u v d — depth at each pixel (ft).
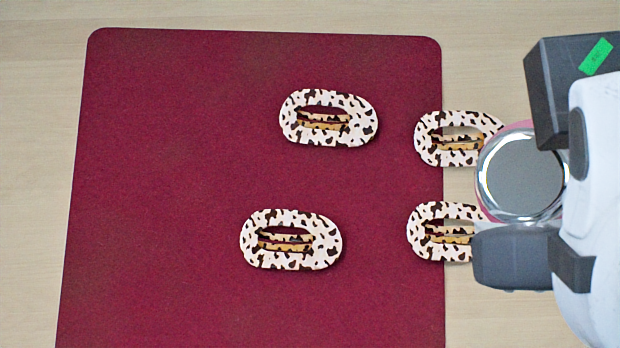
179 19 5.126
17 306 4.665
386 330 4.633
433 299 4.680
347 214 4.802
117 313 4.645
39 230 4.778
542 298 4.700
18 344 4.611
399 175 4.865
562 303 2.367
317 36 5.089
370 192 4.837
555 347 4.631
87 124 4.930
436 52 5.068
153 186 4.836
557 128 2.430
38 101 4.980
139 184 4.838
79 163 4.868
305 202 4.819
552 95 2.440
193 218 4.789
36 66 5.038
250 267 4.718
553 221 2.612
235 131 4.927
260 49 5.063
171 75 5.015
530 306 4.688
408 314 4.657
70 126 4.941
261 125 4.938
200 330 4.625
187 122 4.939
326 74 5.025
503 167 2.890
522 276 2.547
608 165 2.285
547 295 4.705
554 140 2.461
